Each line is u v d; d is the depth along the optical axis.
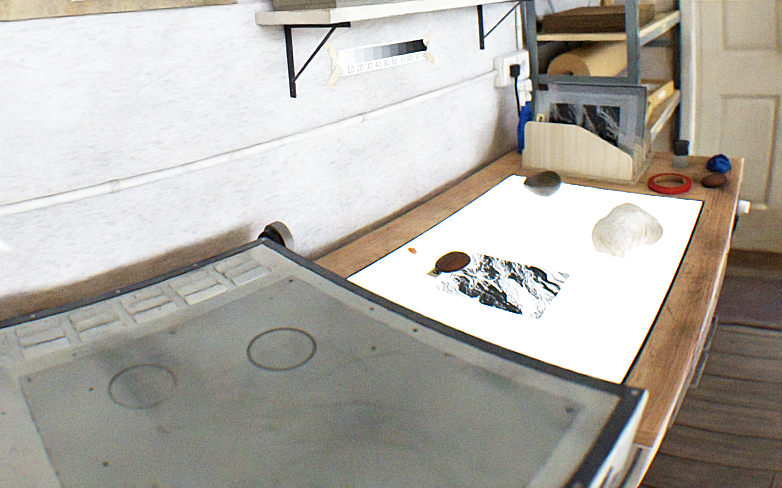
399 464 0.296
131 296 0.573
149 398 0.382
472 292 0.738
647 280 0.657
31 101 0.638
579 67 1.543
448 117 1.304
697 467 0.742
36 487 0.237
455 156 1.323
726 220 0.760
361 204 1.071
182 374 0.424
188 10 0.821
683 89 1.913
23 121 0.627
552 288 0.705
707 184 0.917
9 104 0.616
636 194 0.988
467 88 1.372
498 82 1.459
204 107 0.830
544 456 0.275
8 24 0.623
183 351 0.465
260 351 0.469
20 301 0.585
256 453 0.316
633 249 0.741
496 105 1.482
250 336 0.497
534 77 1.568
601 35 1.393
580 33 1.488
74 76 0.685
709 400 0.986
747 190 1.777
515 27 1.583
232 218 0.851
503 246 0.880
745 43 1.816
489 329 0.630
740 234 1.777
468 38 1.384
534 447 0.288
